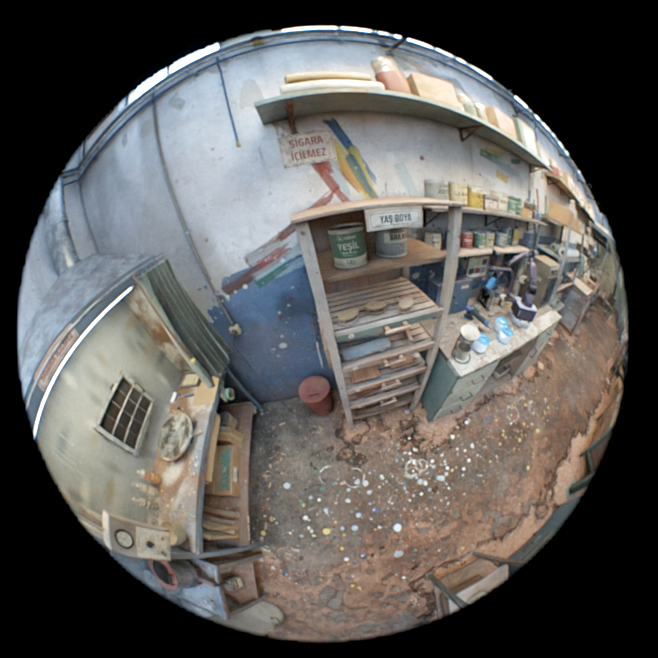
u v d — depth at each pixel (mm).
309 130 606
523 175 592
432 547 612
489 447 1060
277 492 1264
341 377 1044
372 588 440
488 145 528
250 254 1031
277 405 2008
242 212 861
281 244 1025
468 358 964
